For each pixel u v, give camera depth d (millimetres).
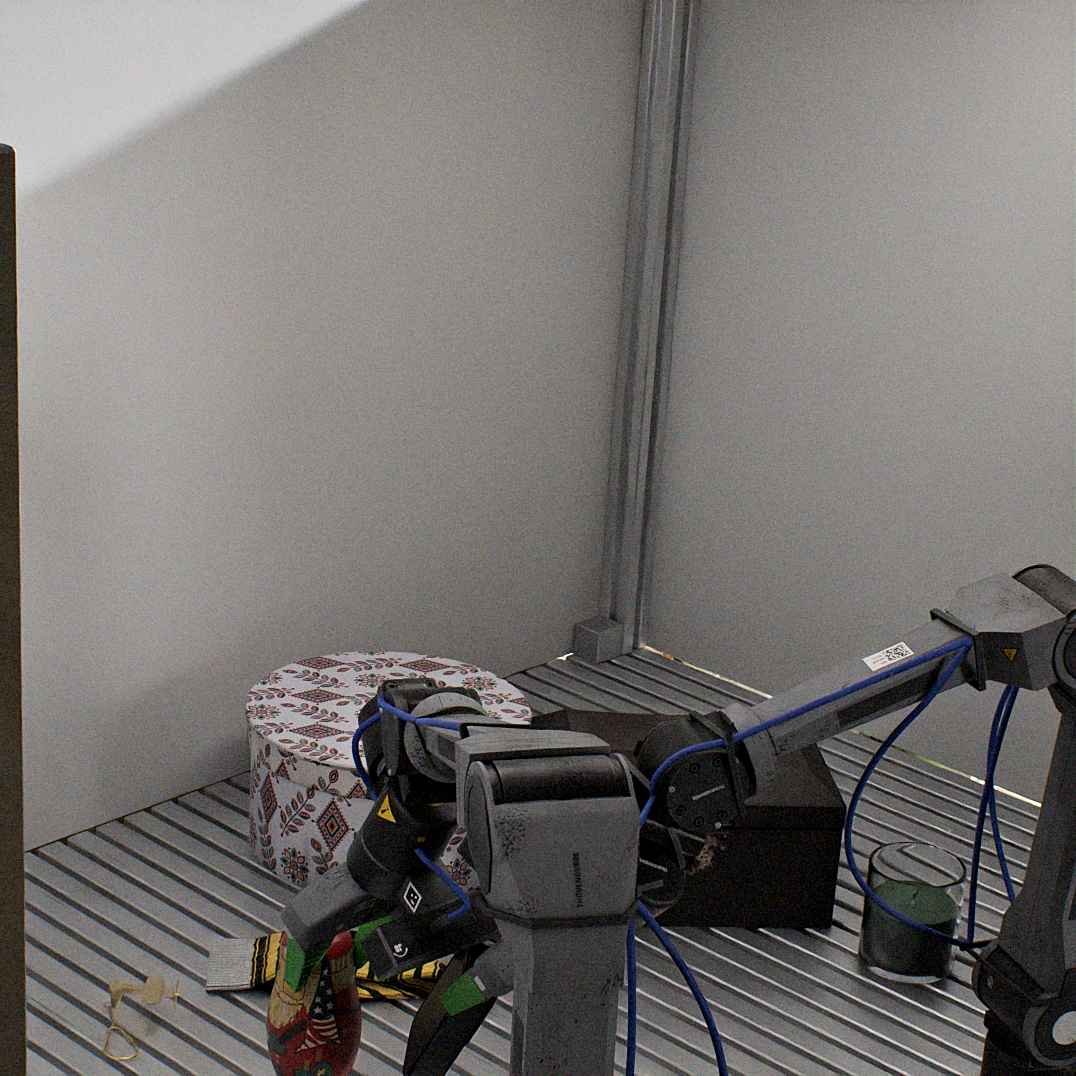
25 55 1883
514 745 1339
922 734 2404
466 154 2273
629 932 1337
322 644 2315
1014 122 2187
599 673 2568
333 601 2309
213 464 2147
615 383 2532
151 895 2053
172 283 2055
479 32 2241
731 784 1526
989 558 2305
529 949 1269
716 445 2507
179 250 2050
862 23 2275
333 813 2041
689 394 2518
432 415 2339
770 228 2400
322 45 2104
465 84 2246
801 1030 1912
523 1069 1290
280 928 2013
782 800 2027
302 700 2130
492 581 2474
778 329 2420
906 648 1569
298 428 2212
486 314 2356
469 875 2087
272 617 2255
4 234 777
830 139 2328
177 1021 1869
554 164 2367
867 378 2358
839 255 2350
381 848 1624
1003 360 2248
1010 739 2333
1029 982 1687
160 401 2081
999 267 2230
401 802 1603
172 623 2164
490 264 2340
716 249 2453
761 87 2371
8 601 820
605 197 2437
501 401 2407
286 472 2216
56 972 1926
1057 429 2224
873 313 2337
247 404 2157
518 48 2285
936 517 2337
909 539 2365
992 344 2252
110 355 2027
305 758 2030
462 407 2367
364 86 2154
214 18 2009
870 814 2282
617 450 2549
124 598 2114
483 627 2484
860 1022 1929
